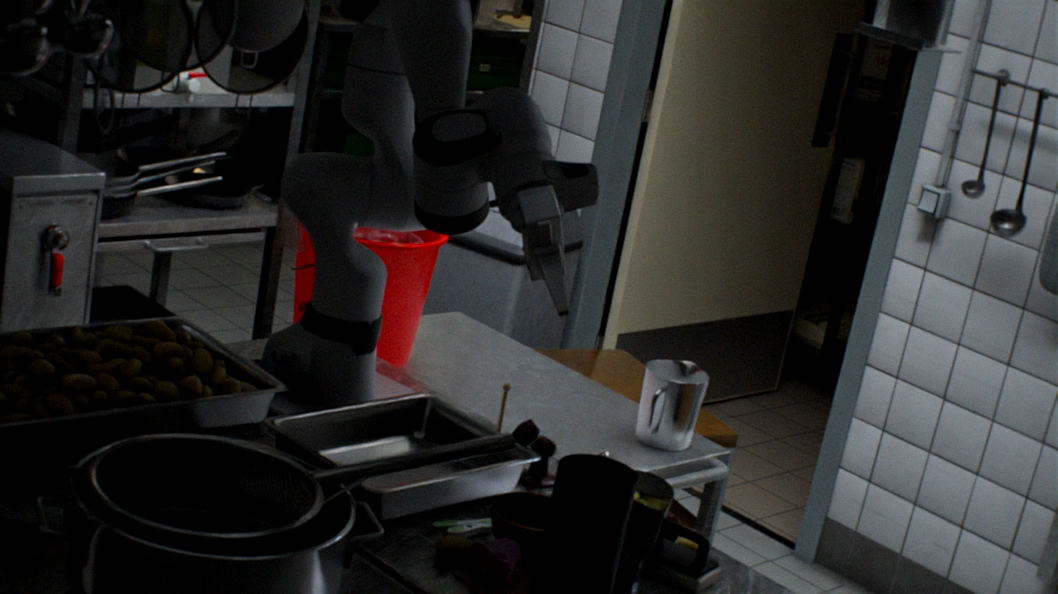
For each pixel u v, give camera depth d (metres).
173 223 4.344
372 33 2.513
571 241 5.127
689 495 5.053
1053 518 4.098
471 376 3.189
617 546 2.082
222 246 6.595
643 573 2.299
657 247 5.363
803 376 6.352
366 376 2.668
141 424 2.389
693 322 5.630
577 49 5.207
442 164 2.132
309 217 2.567
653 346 5.521
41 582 1.998
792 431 5.750
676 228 5.397
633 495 2.076
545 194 2.069
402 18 2.281
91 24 2.272
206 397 2.442
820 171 5.846
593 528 2.053
